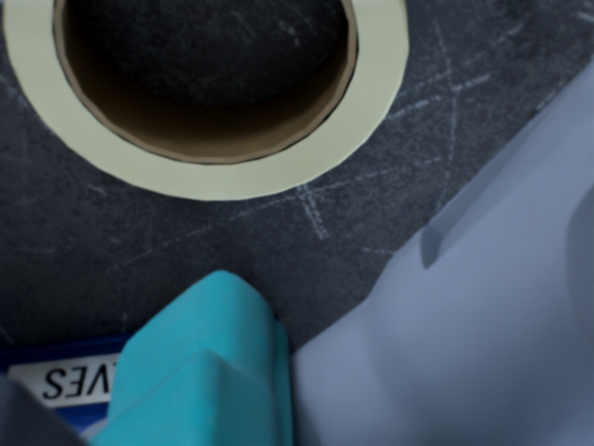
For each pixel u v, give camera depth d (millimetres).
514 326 142
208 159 382
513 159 152
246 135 388
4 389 78
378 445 153
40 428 78
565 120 144
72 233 431
